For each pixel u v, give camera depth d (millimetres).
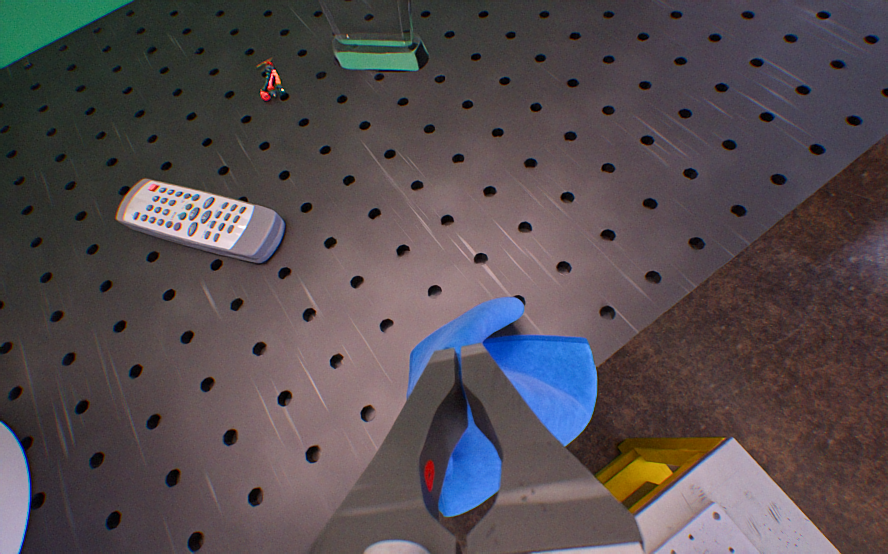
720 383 989
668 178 350
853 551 835
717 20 416
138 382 332
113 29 533
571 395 285
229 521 283
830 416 935
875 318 1006
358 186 385
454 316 323
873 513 856
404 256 350
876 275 1047
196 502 291
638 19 430
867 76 368
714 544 480
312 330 333
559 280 325
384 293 338
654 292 313
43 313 369
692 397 984
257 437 304
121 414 323
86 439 318
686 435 953
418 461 119
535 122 391
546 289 323
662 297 310
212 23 513
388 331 337
